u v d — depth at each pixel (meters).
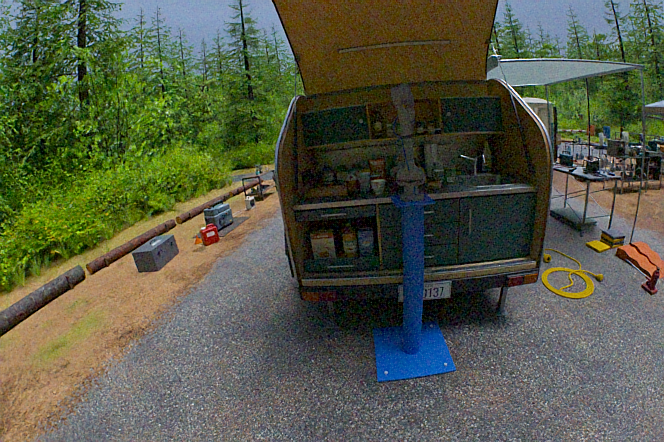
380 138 1.793
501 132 1.526
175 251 3.382
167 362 1.422
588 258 1.740
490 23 1.246
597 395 0.669
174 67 17.440
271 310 1.986
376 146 1.919
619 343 0.851
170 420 0.983
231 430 0.969
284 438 0.934
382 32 1.439
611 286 1.300
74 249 3.240
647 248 1.390
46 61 4.137
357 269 1.515
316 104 1.895
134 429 0.875
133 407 1.017
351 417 1.024
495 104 1.482
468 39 1.397
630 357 0.727
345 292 1.468
